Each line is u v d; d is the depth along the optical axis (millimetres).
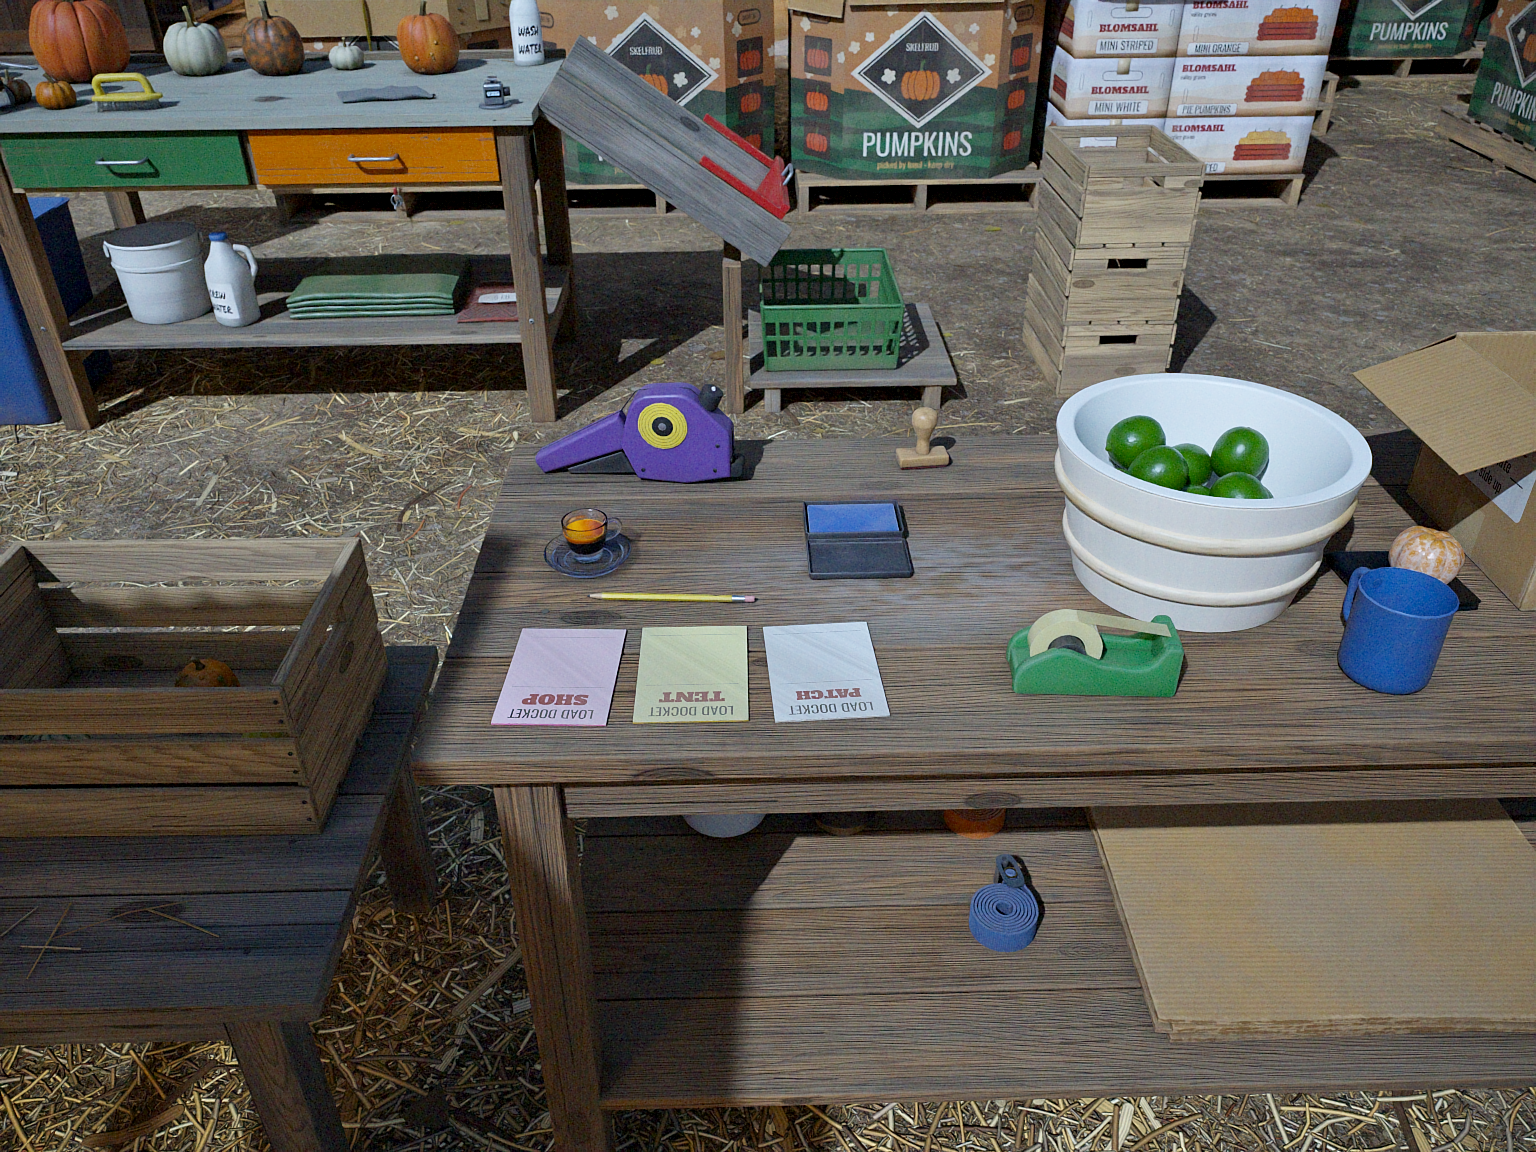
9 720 1330
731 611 1250
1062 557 1331
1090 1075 1401
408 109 2978
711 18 4644
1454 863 1622
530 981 1264
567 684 1145
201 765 1367
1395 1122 1608
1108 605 1251
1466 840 1657
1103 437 1323
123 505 3040
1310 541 1129
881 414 3443
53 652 1634
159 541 1572
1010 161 5056
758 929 1585
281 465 3214
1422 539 1224
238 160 3003
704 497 1455
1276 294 4224
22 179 3017
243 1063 1327
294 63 3331
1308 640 1203
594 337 3948
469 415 3462
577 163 4930
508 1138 1600
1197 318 4041
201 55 3304
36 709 1322
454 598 2675
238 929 1313
